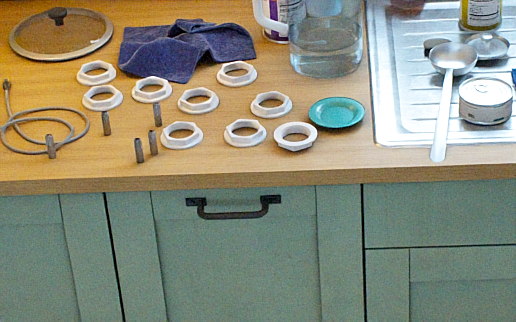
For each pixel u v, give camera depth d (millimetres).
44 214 2223
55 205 2212
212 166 2156
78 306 2343
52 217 2226
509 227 2210
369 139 2189
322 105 2258
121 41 2491
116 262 2278
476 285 2290
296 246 2254
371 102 2273
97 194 2197
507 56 2369
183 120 2268
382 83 2317
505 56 2369
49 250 2275
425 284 2292
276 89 2327
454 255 2246
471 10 2416
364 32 2463
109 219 2250
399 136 2187
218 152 2186
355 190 2177
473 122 2209
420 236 2226
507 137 2163
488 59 2350
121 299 2340
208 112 2283
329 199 2189
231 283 2304
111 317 2346
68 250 2273
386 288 2291
